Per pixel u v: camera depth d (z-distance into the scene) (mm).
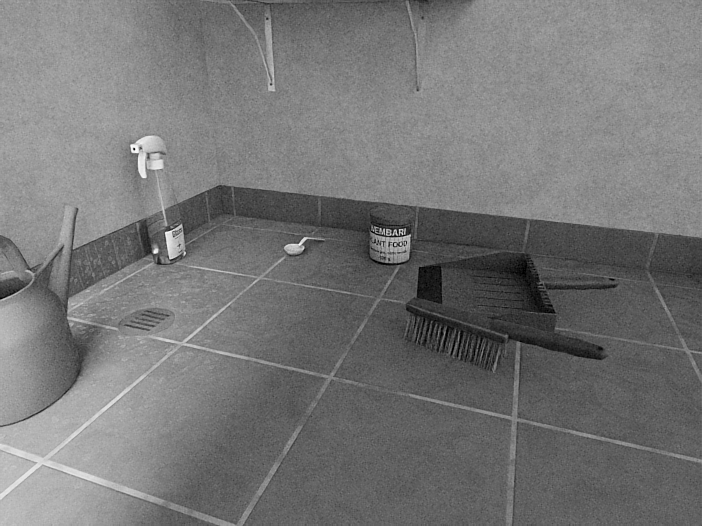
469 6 931
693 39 841
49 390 606
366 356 717
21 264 617
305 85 1098
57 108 804
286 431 577
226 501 488
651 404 627
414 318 746
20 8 723
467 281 939
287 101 1127
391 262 1009
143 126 992
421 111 1037
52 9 770
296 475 518
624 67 889
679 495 500
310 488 503
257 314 825
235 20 1091
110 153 922
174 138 1086
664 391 651
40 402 597
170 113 1062
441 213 1103
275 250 1081
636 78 890
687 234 964
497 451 552
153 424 585
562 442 565
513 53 938
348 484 508
